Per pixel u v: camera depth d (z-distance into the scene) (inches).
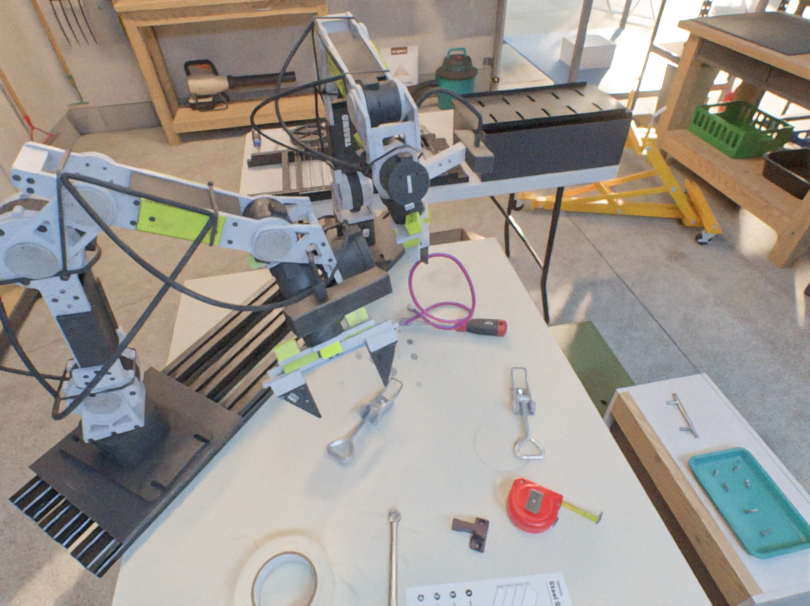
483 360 35.58
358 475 29.23
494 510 27.36
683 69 104.49
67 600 52.32
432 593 24.34
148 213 19.14
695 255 92.80
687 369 72.54
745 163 99.81
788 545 36.78
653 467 44.09
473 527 25.82
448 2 141.47
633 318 80.87
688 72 103.82
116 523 25.73
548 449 30.05
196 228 20.25
